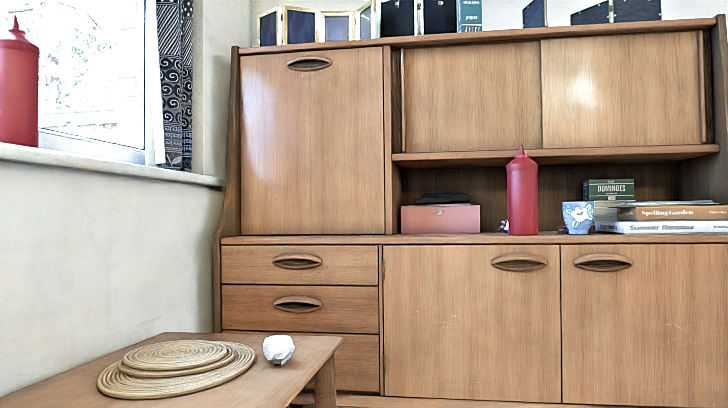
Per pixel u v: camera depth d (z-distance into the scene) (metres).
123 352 1.075
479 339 1.346
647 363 1.275
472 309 1.350
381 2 1.710
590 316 1.300
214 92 1.635
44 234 0.953
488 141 1.517
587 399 1.298
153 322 1.292
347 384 1.403
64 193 1.004
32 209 0.926
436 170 1.785
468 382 1.349
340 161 1.554
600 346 1.295
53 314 0.970
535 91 1.496
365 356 1.396
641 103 1.435
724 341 1.246
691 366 1.258
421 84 1.553
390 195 1.526
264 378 0.895
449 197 1.695
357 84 1.548
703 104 1.393
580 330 1.304
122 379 0.864
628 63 1.442
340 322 1.409
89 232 1.072
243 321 1.456
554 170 1.719
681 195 1.630
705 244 1.256
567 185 1.711
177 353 0.959
